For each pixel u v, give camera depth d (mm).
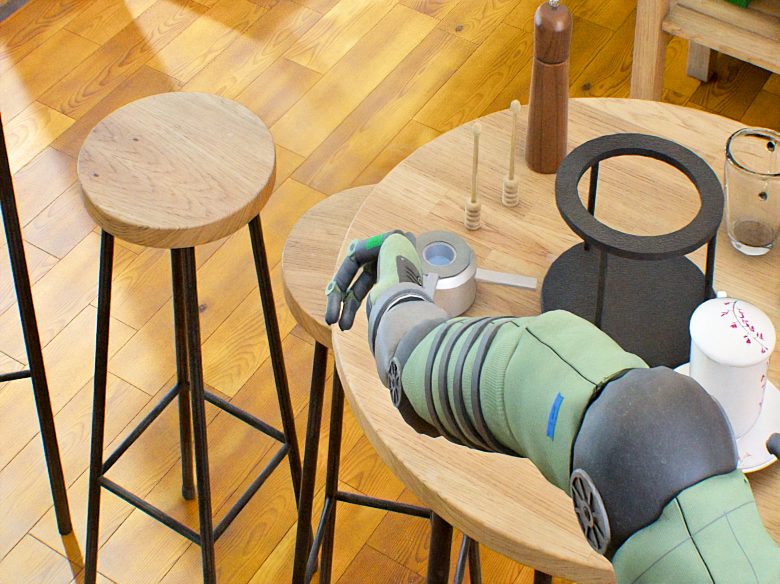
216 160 2634
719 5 3884
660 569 990
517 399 1123
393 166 3987
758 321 1706
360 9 4488
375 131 4088
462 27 4430
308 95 4195
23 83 4216
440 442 1756
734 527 991
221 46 4350
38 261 3717
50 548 3121
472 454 1744
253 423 2981
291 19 4448
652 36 3852
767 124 4131
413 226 2015
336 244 2488
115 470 3266
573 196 1828
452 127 4104
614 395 1029
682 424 1003
